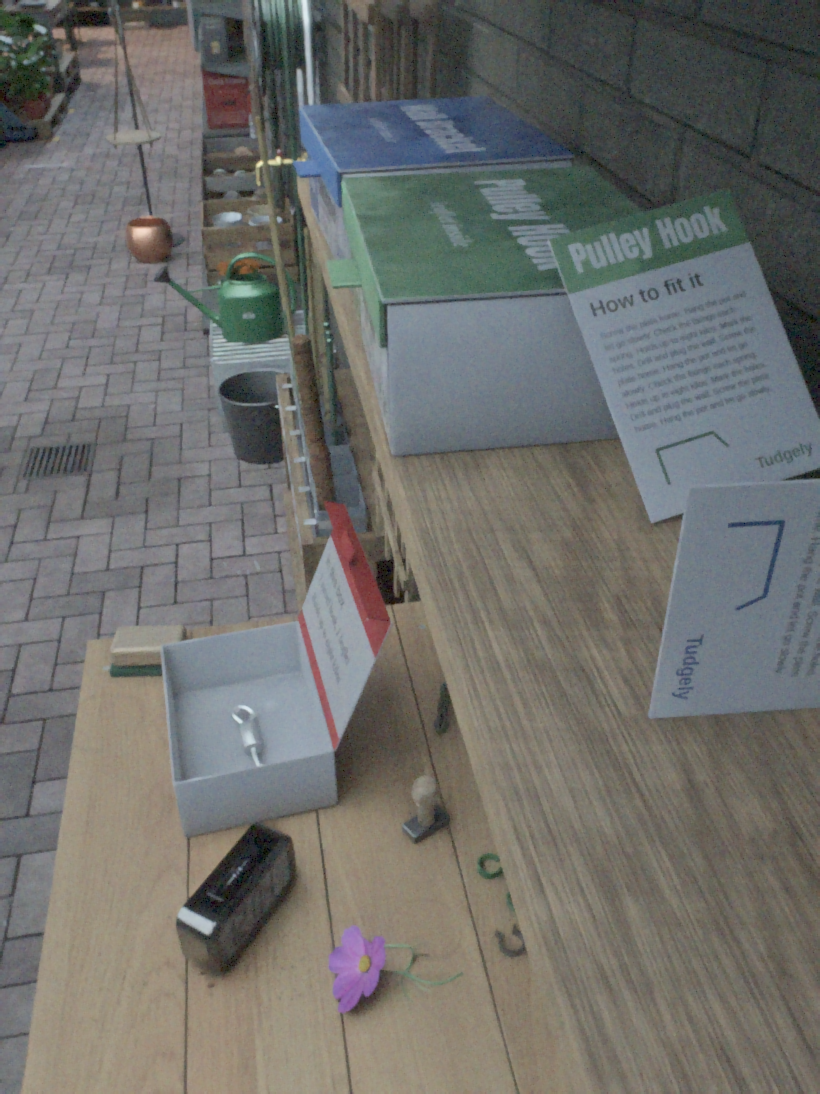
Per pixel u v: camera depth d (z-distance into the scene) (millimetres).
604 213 586
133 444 3656
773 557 323
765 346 487
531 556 447
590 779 338
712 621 336
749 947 284
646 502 469
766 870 306
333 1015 890
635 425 474
